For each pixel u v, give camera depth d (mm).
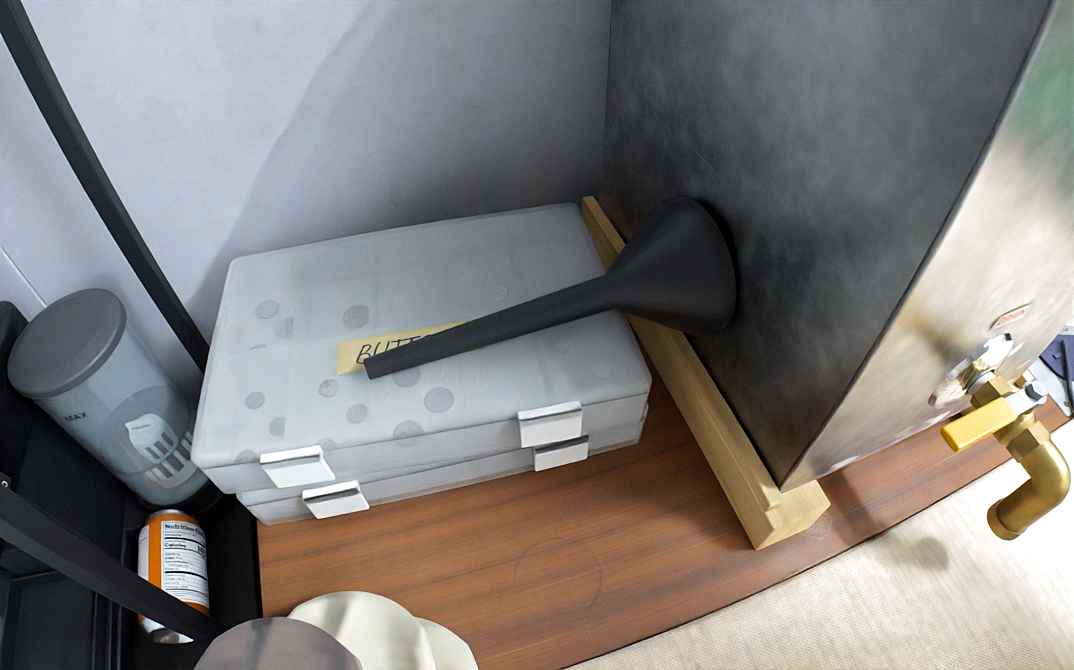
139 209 423
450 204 531
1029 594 299
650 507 371
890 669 282
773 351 303
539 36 434
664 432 409
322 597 299
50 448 406
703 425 385
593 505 373
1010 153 153
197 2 330
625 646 312
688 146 335
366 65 408
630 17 355
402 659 270
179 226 449
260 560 346
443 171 502
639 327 460
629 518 366
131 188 408
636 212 438
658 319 349
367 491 382
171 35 339
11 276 413
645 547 353
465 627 321
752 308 314
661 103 352
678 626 319
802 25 212
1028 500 261
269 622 266
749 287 312
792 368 289
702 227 320
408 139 468
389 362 320
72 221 405
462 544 357
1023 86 131
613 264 349
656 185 392
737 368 347
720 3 260
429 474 391
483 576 343
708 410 373
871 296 220
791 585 323
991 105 143
